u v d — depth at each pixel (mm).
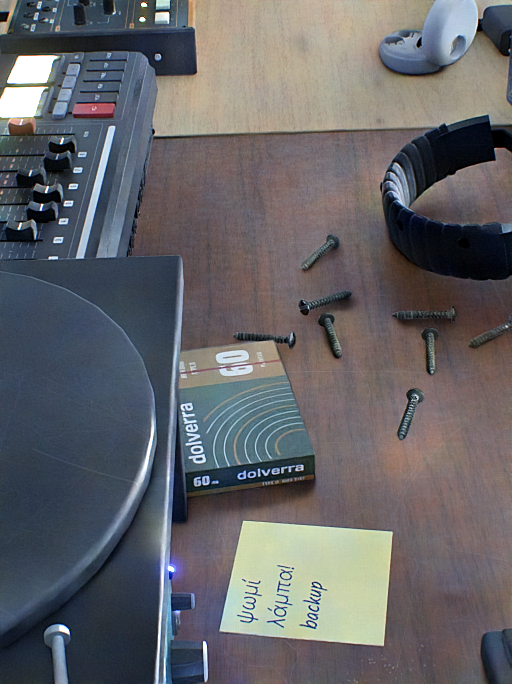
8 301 552
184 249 900
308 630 609
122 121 896
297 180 980
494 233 813
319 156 1012
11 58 994
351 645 601
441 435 726
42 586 416
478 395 755
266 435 701
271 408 721
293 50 1188
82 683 394
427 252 845
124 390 500
